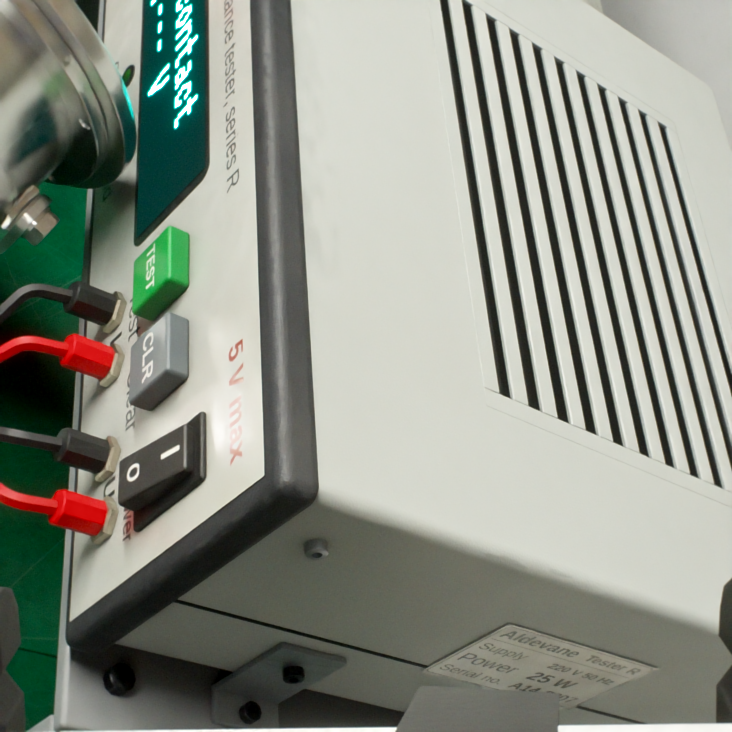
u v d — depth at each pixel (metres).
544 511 0.349
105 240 0.413
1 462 0.441
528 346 0.406
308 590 0.336
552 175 0.443
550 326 0.419
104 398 0.376
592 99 0.492
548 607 0.354
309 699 0.401
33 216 0.387
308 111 0.371
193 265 0.358
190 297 0.353
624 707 0.417
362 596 0.341
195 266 0.357
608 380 0.426
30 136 0.371
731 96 0.864
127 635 0.350
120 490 0.330
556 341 0.395
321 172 0.360
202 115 0.384
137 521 0.333
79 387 0.406
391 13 0.428
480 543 0.327
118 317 0.383
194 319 0.347
